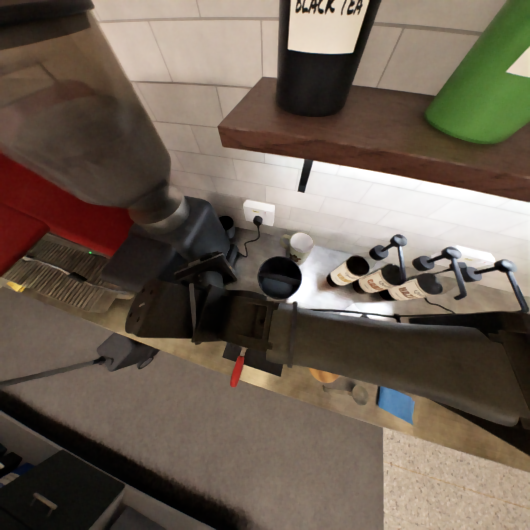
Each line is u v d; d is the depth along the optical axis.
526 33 0.087
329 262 0.592
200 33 0.194
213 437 1.008
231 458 0.962
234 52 0.203
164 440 1.000
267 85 0.199
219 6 0.171
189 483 0.911
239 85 0.235
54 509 0.637
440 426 0.377
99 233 0.342
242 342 0.130
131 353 0.976
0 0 0.078
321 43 0.109
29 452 0.886
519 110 0.108
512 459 0.345
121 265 0.267
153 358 1.218
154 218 0.269
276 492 0.892
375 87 0.198
